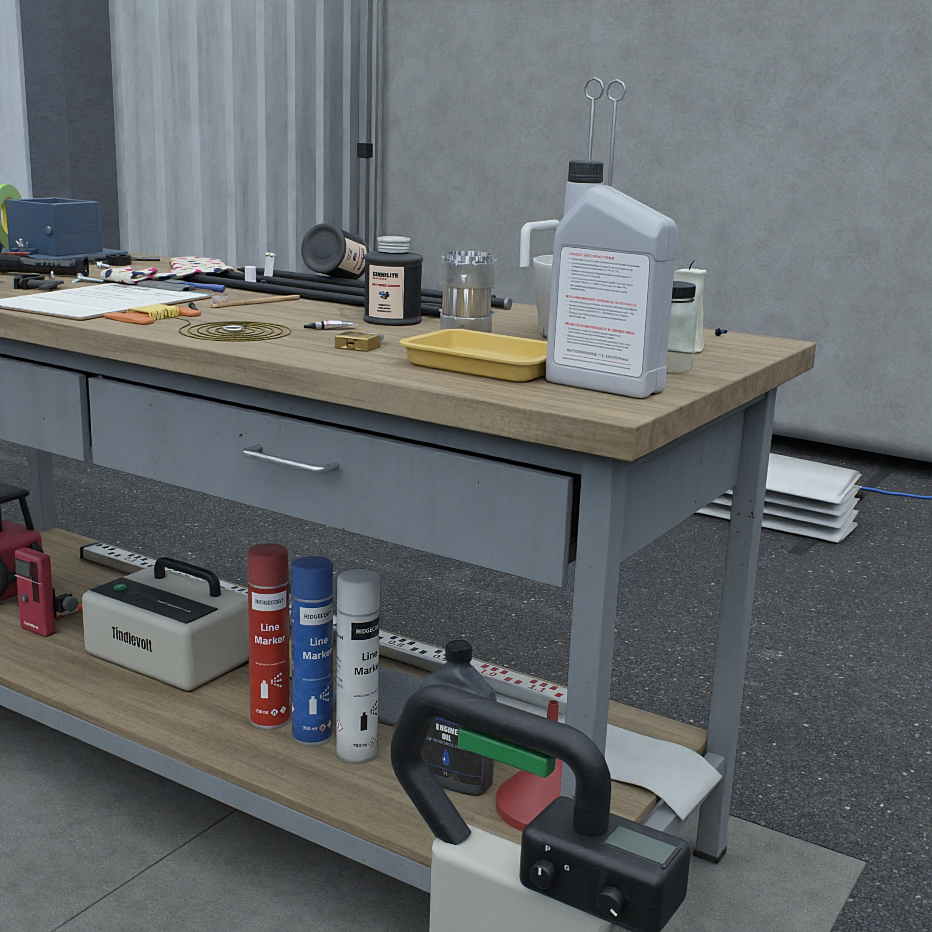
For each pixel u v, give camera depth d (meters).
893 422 4.225
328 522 1.562
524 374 1.434
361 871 1.938
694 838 2.061
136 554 2.582
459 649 1.726
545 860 0.986
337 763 1.842
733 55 4.240
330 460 1.536
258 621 1.882
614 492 1.343
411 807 1.734
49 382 1.803
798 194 4.227
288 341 1.641
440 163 4.994
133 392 1.708
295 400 1.565
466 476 1.426
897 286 4.116
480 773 1.752
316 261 2.136
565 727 0.992
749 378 1.549
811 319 4.303
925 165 3.981
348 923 1.813
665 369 1.407
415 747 1.078
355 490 1.525
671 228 1.348
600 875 0.962
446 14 4.813
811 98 4.130
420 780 1.082
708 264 4.463
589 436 1.290
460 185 4.964
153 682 2.076
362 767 1.834
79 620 2.310
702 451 1.665
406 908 1.852
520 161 4.789
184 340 1.621
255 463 1.609
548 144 4.706
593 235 1.366
